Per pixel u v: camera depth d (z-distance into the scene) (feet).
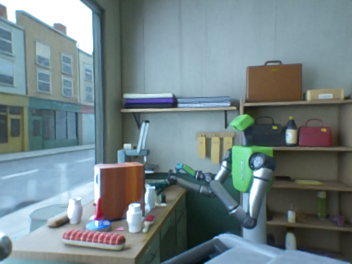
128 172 5.614
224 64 8.567
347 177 7.389
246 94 7.754
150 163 9.119
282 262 2.432
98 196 5.499
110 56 8.435
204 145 8.547
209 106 8.097
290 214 7.412
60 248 4.367
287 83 7.555
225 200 5.395
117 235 4.292
